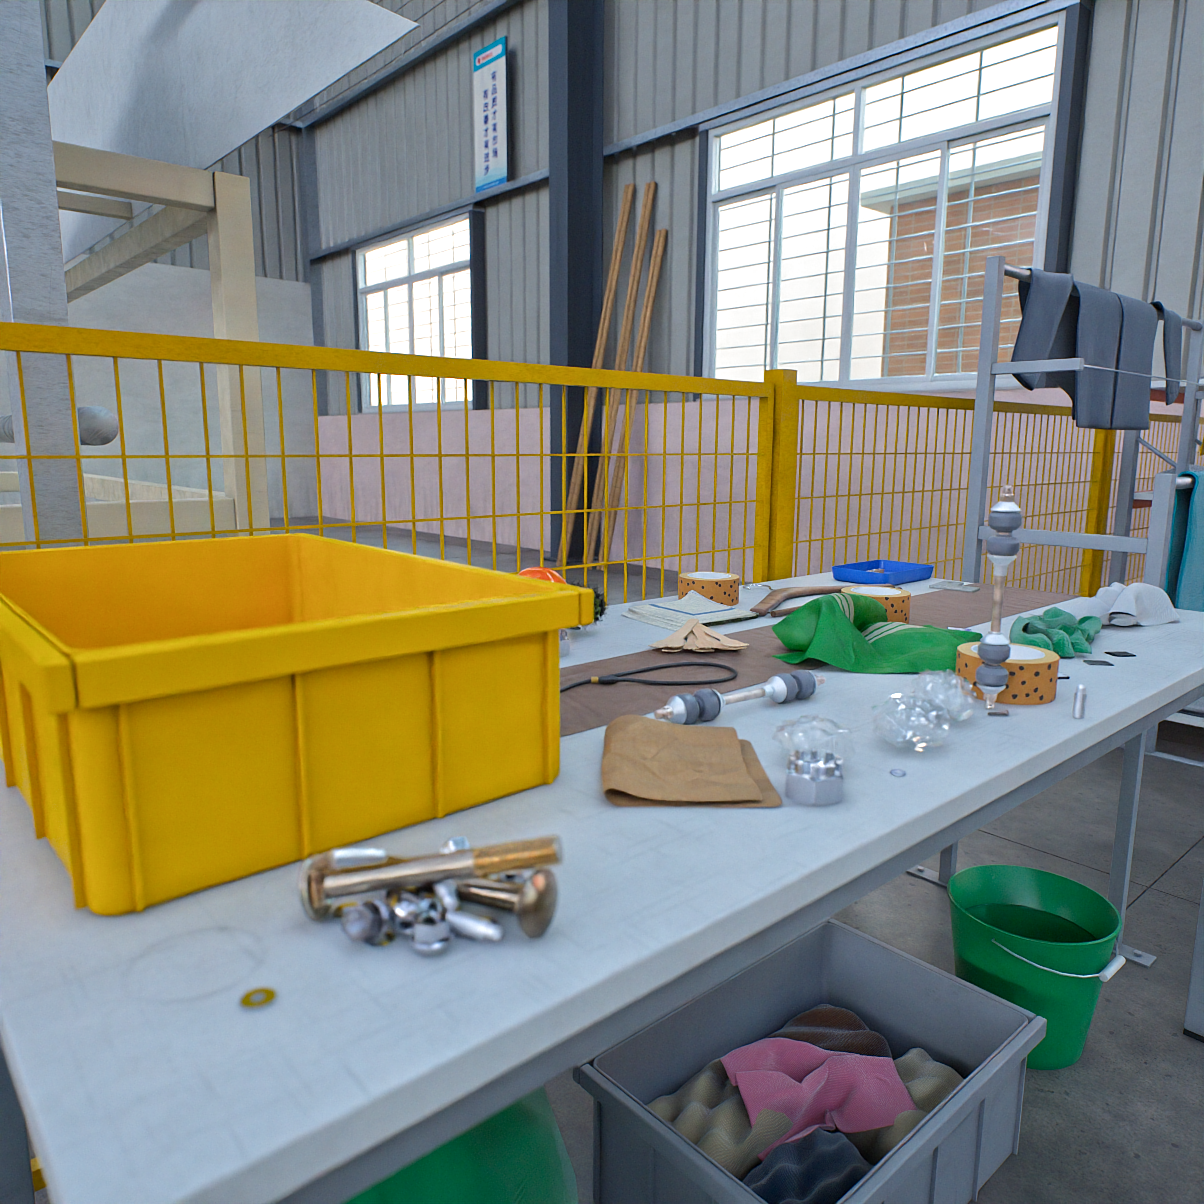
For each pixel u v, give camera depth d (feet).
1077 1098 4.853
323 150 38.936
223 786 1.895
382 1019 1.490
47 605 3.235
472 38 30.009
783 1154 3.924
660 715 2.977
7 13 4.449
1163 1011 5.607
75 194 7.809
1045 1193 4.235
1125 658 4.070
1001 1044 4.519
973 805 2.544
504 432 30.156
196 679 1.777
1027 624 4.256
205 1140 1.230
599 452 26.562
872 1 19.263
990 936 5.003
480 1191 2.652
